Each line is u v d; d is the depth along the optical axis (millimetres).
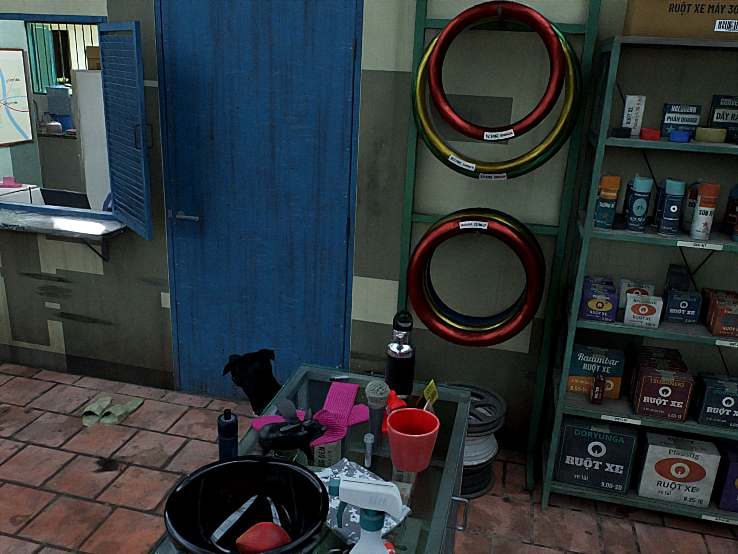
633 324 2498
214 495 1098
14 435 3149
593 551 2563
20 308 3720
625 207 2531
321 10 2820
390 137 2910
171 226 3324
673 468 2644
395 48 2790
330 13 2815
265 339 3388
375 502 827
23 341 3788
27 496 2728
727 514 2626
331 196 3064
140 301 3503
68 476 2868
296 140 3023
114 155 3202
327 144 2993
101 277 3518
